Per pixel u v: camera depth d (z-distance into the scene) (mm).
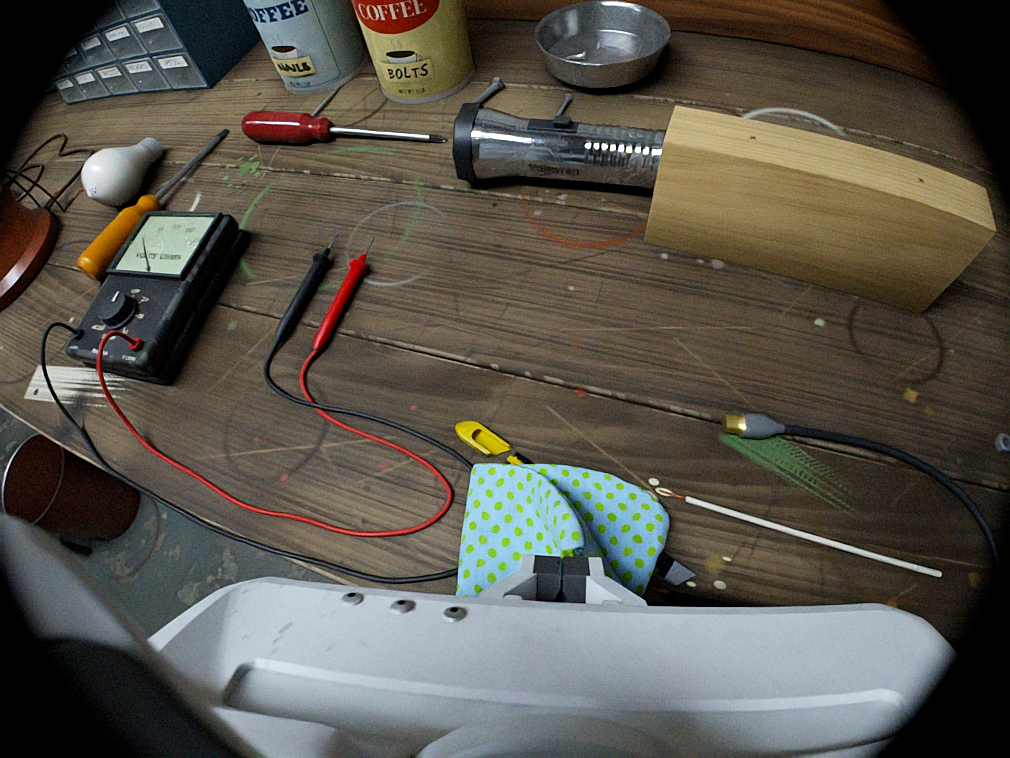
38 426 341
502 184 389
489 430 292
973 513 226
